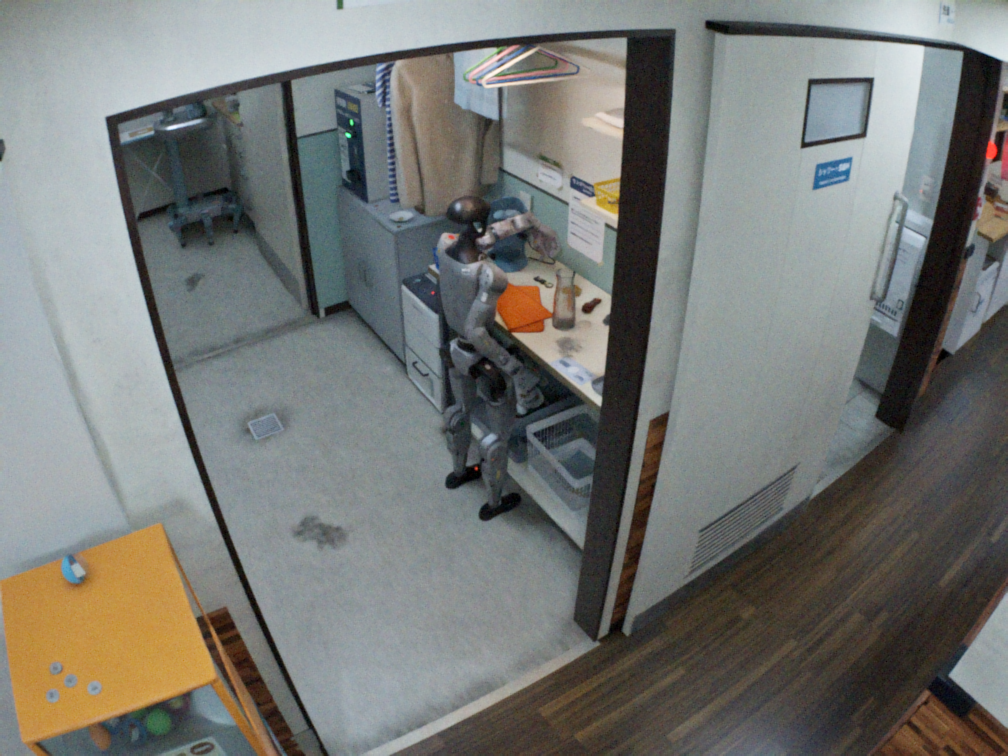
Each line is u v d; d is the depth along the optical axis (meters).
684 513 2.109
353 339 4.023
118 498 1.104
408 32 0.992
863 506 2.830
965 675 1.063
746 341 1.816
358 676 2.278
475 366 2.547
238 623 1.405
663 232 1.516
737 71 1.314
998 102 2.375
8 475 0.902
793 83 1.428
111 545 0.983
